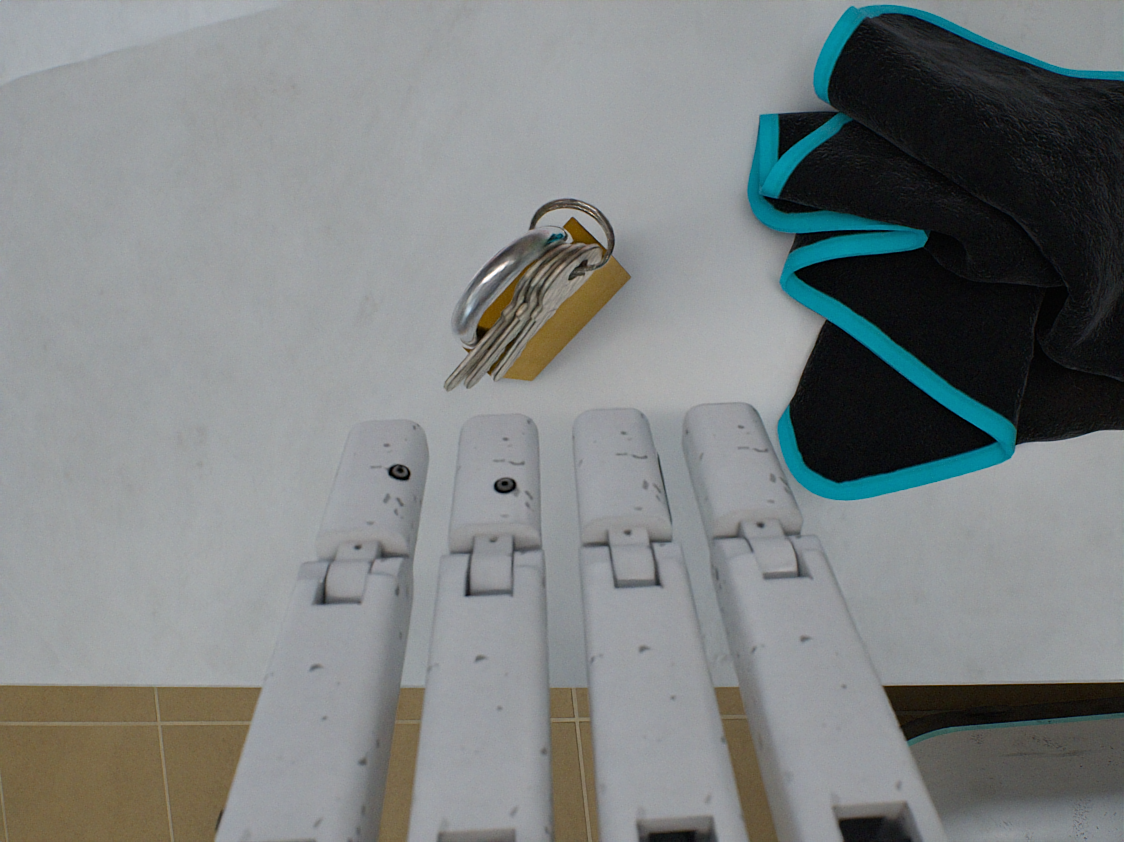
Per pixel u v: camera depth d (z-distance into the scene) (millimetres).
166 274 297
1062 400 216
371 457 123
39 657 314
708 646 250
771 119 231
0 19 315
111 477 304
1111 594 223
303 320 283
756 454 121
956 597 233
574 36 258
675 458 252
